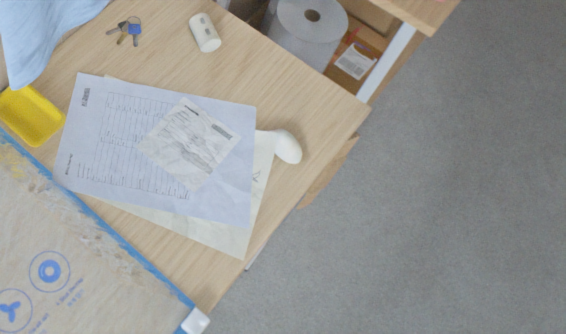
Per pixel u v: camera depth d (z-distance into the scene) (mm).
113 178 1003
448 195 1829
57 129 1027
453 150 1914
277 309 1632
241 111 1081
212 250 942
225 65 1137
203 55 1148
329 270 1694
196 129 1057
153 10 1206
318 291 1662
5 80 1088
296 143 1024
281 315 1624
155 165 1018
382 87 1858
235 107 1086
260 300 1644
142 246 942
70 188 987
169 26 1185
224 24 1191
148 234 953
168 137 1047
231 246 945
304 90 1111
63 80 1109
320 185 1701
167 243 946
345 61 1783
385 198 1818
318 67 1651
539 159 1905
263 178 1009
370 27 1886
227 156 1031
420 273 1696
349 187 1835
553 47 2154
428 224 1776
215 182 1004
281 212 979
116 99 1087
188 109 1079
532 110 2005
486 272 1703
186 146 1038
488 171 1877
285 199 992
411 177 1859
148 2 1217
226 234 956
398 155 1899
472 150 1916
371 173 1862
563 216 1801
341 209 1795
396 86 2043
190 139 1046
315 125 1070
